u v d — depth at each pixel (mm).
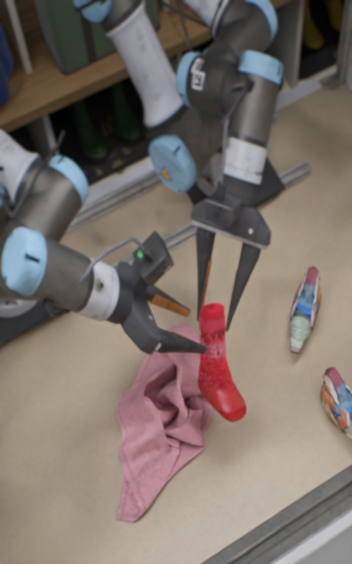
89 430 1170
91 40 2000
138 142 2462
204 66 976
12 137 2463
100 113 2507
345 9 1321
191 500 1129
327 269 1288
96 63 2057
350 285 1276
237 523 1116
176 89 1080
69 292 820
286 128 1406
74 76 2038
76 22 1936
